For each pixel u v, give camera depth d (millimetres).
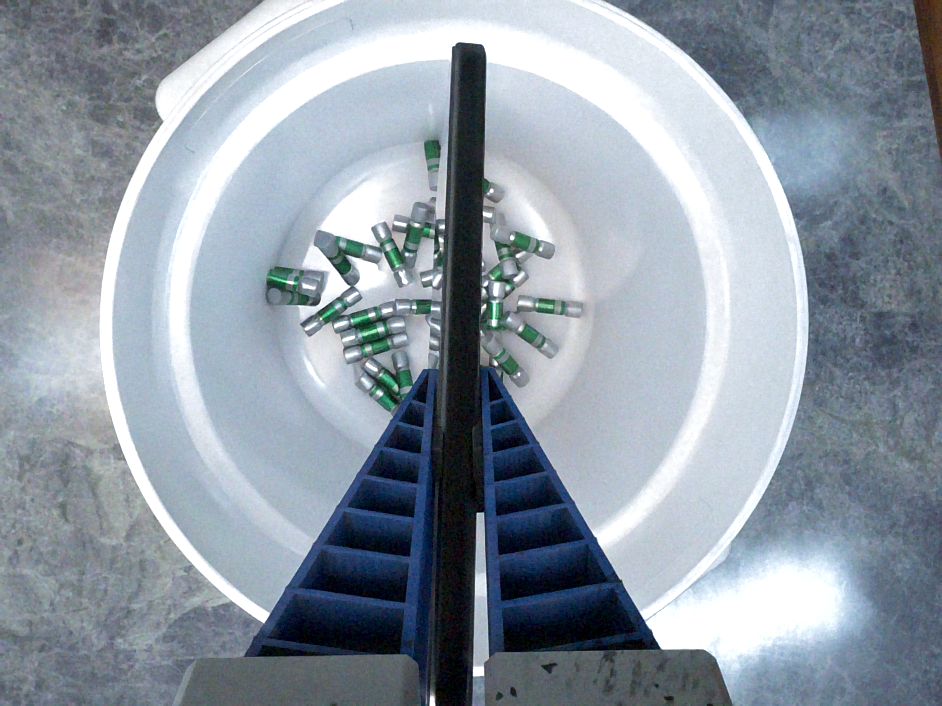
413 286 642
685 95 361
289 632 107
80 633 656
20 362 624
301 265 631
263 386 538
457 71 184
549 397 659
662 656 91
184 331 409
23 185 608
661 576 383
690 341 456
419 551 116
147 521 649
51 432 633
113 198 615
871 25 650
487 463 138
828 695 725
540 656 92
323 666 91
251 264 527
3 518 639
